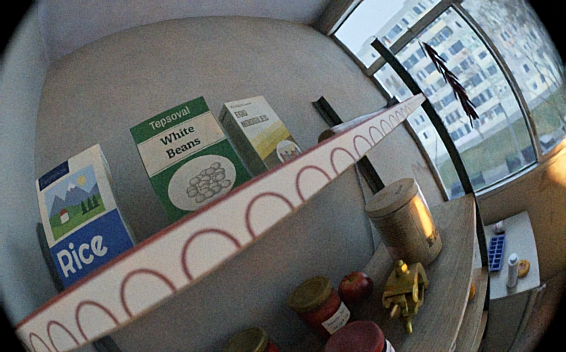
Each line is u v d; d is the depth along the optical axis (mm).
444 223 356
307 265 405
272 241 392
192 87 437
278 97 557
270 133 357
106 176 165
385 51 379
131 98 350
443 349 111
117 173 292
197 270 57
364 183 589
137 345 190
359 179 573
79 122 265
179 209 185
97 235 137
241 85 511
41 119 192
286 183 84
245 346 216
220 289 311
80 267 110
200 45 506
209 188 203
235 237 67
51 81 213
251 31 660
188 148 206
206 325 271
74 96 264
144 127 193
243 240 68
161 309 247
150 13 408
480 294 271
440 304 187
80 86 277
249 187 76
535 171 324
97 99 302
